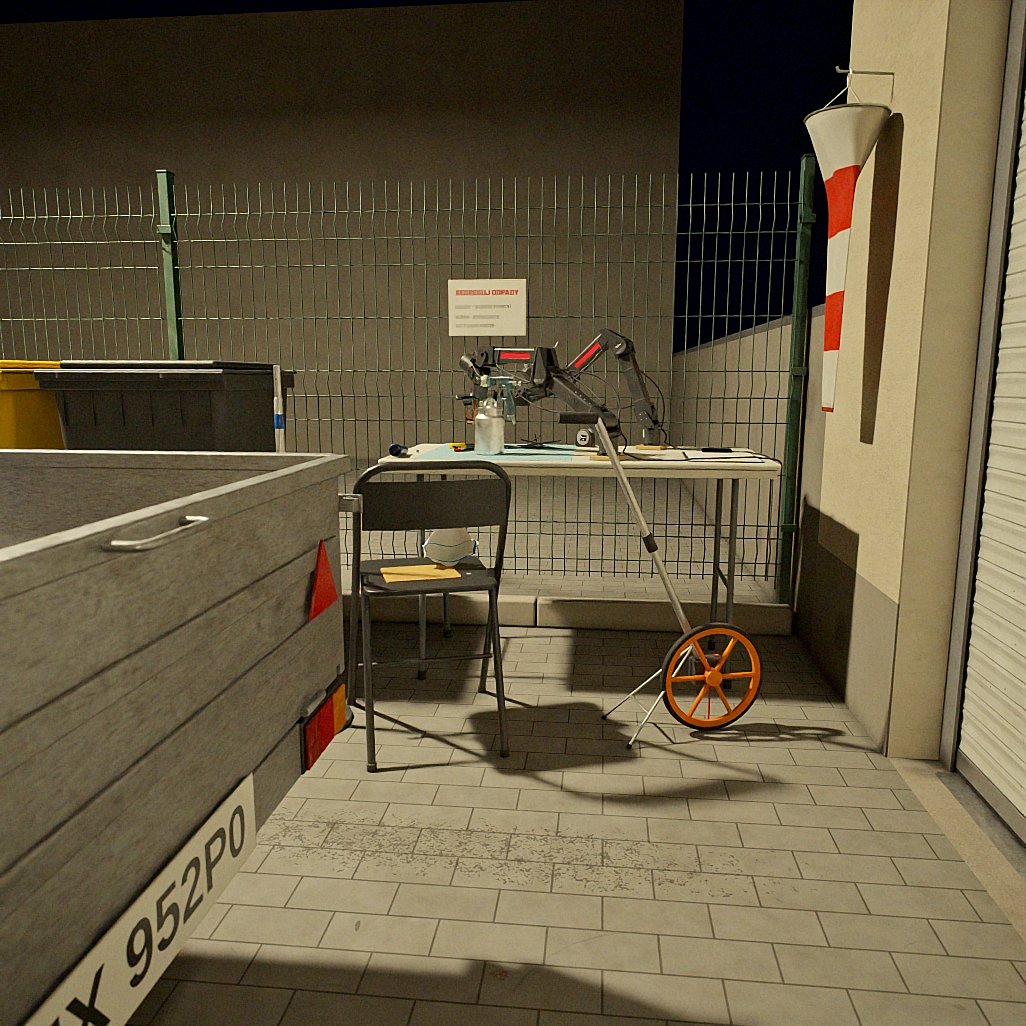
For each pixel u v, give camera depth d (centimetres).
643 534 222.4
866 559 235.6
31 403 264.8
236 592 103.0
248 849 109.3
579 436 299.2
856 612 243.4
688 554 464.9
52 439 275.9
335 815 187.7
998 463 189.7
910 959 141.8
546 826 183.3
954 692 206.5
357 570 213.1
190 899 93.8
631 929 149.2
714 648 302.5
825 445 281.2
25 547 64.1
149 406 249.4
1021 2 180.1
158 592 84.8
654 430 288.5
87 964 75.0
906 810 190.5
